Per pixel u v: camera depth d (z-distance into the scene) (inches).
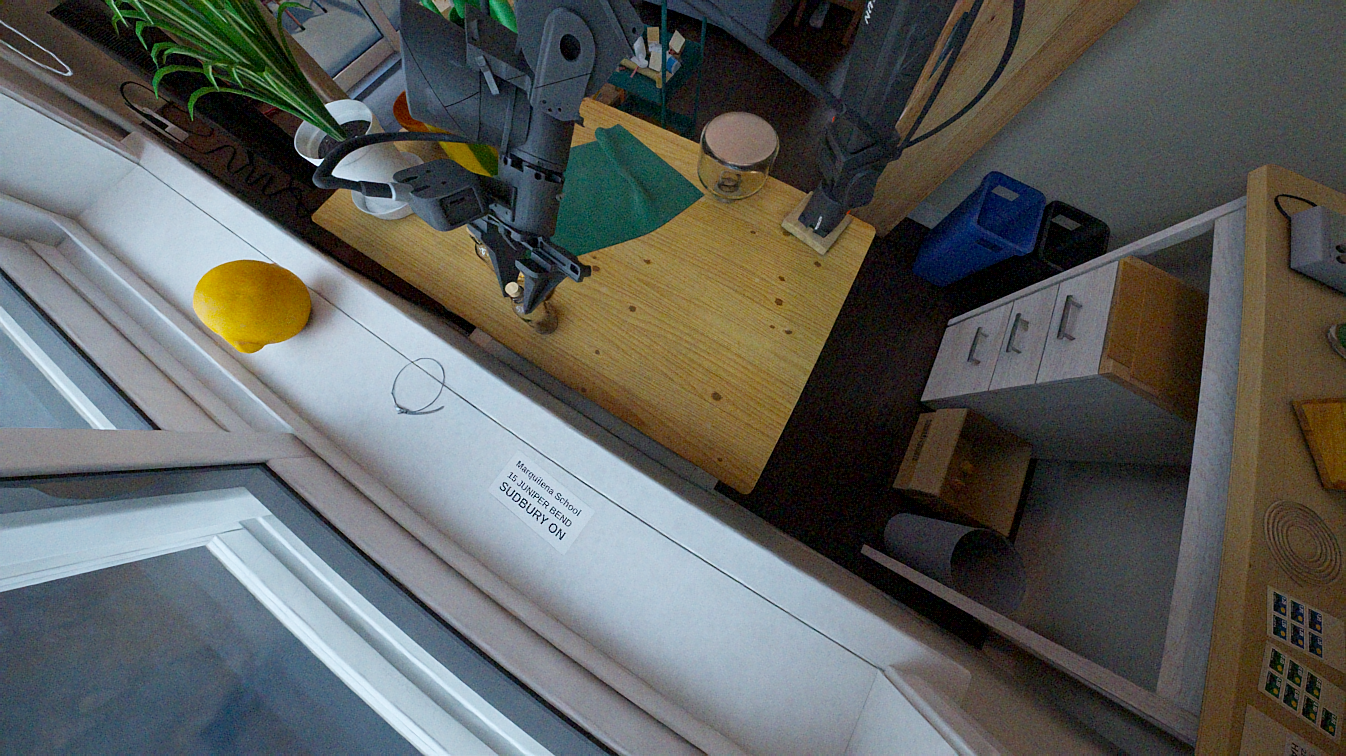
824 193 14.45
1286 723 12.40
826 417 45.84
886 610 24.77
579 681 7.91
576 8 5.71
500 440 10.59
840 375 47.42
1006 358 35.29
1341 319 17.52
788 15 69.82
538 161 8.65
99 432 6.20
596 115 19.58
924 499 37.69
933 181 41.50
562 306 16.12
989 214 46.01
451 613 7.62
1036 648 20.43
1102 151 34.68
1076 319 29.73
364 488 9.48
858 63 9.02
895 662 8.84
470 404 10.93
